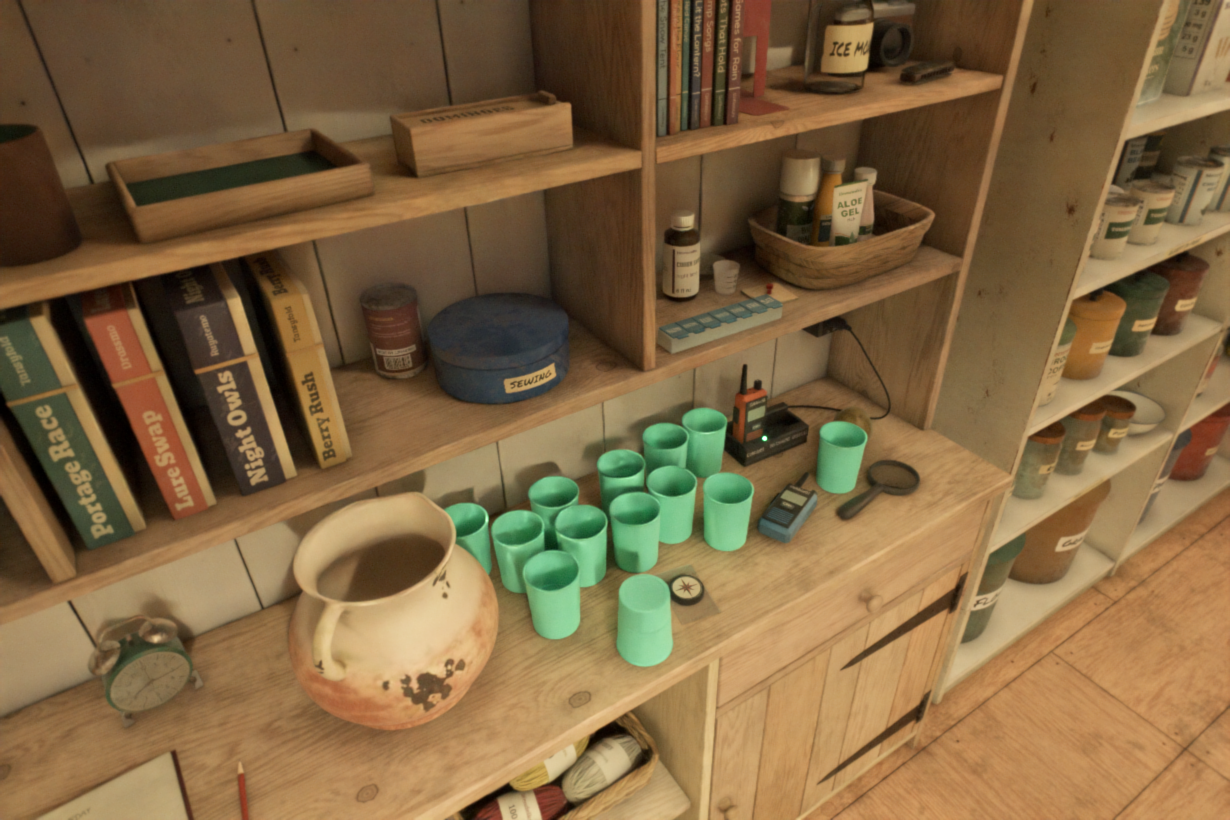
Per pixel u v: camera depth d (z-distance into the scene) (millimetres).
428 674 876
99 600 985
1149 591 2144
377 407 928
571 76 902
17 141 572
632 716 1358
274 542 1084
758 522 1204
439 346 913
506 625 1081
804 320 1101
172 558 745
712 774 1262
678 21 825
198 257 641
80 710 984
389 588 1082
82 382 699
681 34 834
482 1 905
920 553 1306
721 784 1295
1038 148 1234
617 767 1283
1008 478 1320
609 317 1012
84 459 694
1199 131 1674
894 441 1413
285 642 1066
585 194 962
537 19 926
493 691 992
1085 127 1165
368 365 1012
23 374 638
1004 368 1413
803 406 1509
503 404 927
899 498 1283
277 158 806
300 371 766
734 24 850
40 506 673
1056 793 1679
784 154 1145
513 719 958
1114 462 1823
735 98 896
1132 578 2184
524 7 935
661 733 1335
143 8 741
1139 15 1061
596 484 1332
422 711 895
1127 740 1777
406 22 872
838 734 1481
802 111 955
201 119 807
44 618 957
